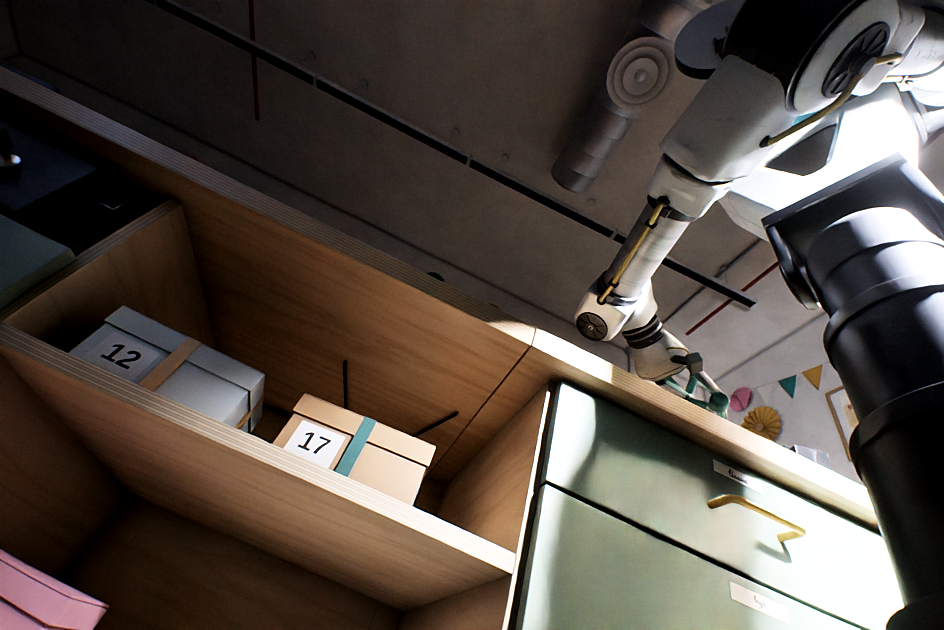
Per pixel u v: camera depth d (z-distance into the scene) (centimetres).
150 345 45.0
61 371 37.4
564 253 373.2
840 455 278.7
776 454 56.0
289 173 401.9
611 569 41.8
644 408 54.9
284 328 67.2
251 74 343.2
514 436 60.0
